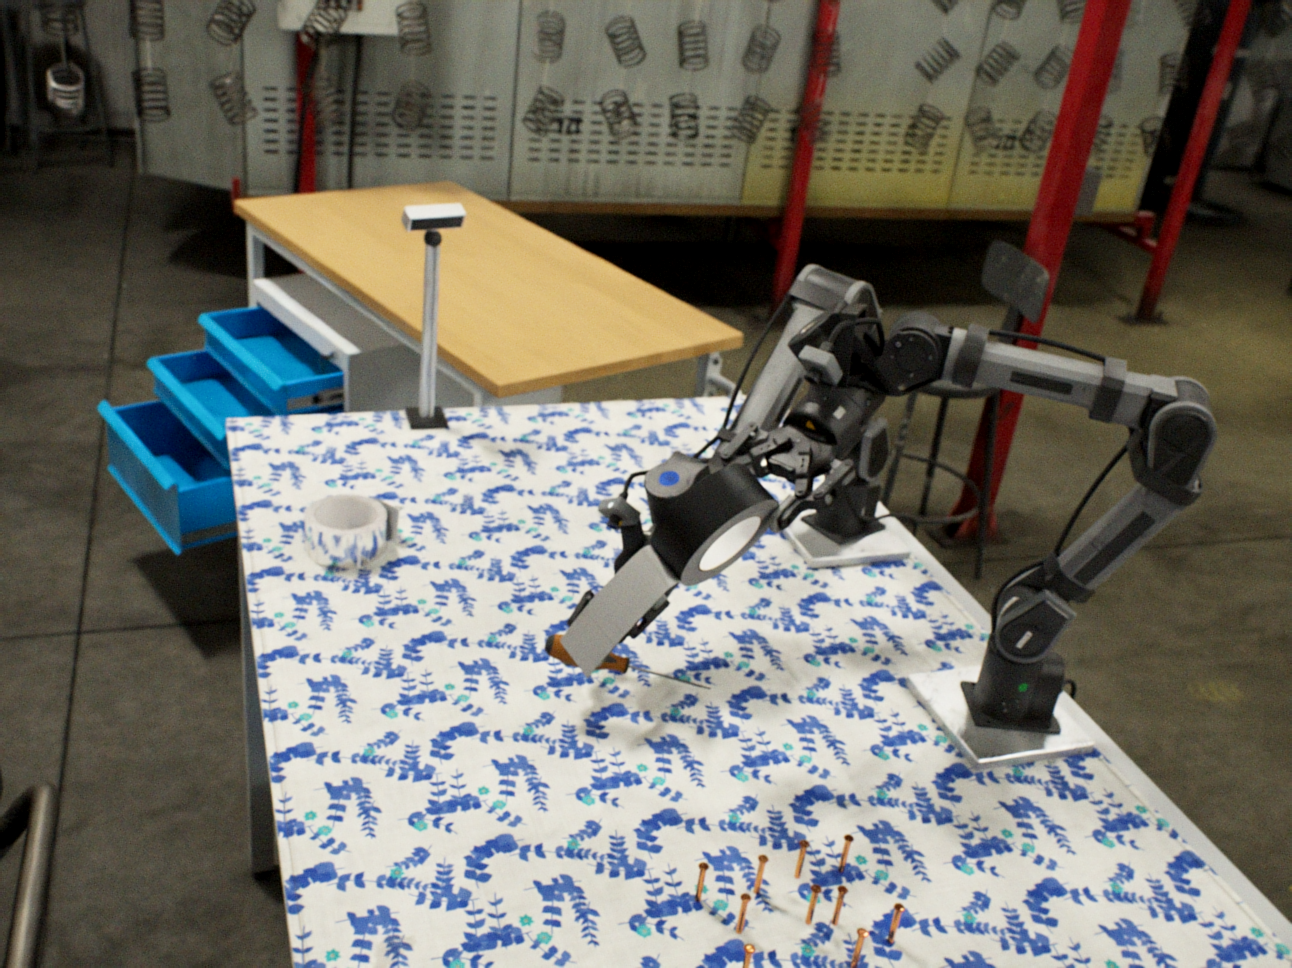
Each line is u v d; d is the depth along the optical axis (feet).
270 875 7.701
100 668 9.269
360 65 13.683
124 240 17.336
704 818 4.230
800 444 4.305
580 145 15.244
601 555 5.639
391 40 14.052
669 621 5.237
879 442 5.668
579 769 4.379
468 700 4.645
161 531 9.392
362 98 14.248
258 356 10.121
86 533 10.828
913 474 13.532
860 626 5.355
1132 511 4.323
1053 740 4.722
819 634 5.269
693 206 16.015
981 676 4.789
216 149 14.977
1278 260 22.806
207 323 10.002
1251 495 13.963
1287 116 27.533
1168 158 25.259
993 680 4.725
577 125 15.117
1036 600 4.493
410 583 5.282
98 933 7.205
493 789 4.246
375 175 14.690
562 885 3.903
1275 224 25.192
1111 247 22.385
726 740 4.600
